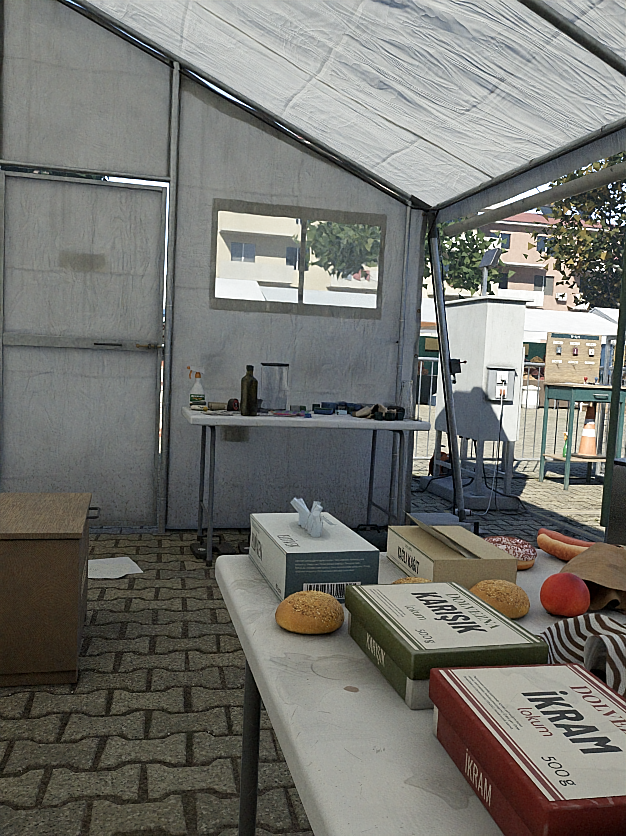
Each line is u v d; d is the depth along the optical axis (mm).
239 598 900
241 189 4139
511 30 2504
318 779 522
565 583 871
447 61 2800
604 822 417
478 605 750
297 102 3844
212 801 1705
